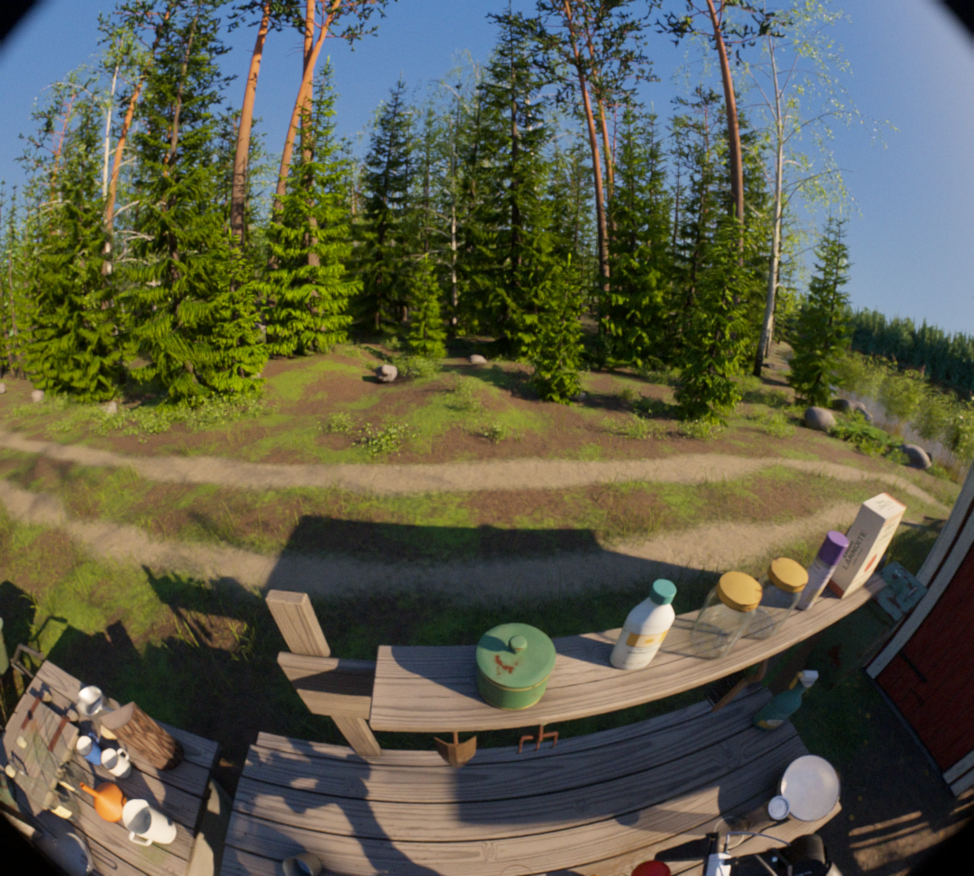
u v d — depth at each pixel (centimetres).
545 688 38.9
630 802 51.9
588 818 49.5
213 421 459.5
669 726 70.8
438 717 35.2
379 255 1314.0
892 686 90.3
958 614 63.8
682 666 40.7
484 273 963.1
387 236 1263.0
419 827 47.5
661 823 44.7
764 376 1027.9
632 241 894.3
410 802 54.2
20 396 591.3
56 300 511.9
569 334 571.6
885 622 48.6
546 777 61.1
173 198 394.0
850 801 49.6
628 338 923.9
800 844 13.0
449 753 53.4
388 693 37.7
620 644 40.5
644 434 469.1
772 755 52.7
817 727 98.6
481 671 36.3
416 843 43.5
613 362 937.4
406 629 188.9
